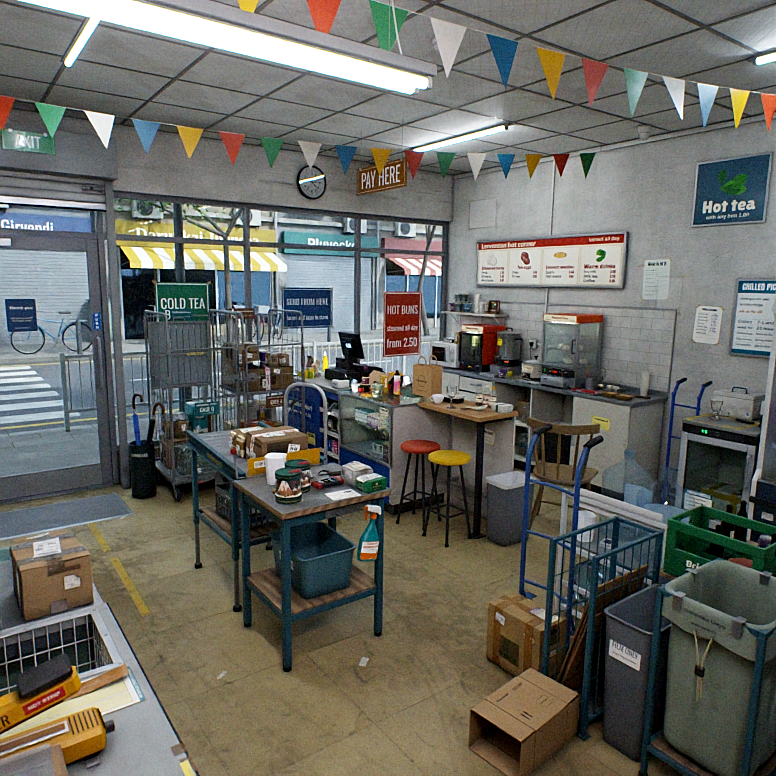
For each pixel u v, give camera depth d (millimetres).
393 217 6893
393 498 4857
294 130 5193
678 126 4899
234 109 4599
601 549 3242
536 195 6272
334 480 3130
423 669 2941
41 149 4522
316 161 6174
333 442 5522
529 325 6489
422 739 2489
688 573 2294
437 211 7159
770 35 3119
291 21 3033
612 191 5574
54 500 5118
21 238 4867
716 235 4869
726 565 2391
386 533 4538
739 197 4699
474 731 2453
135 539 4370
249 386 5381
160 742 1288
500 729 2545
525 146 5682
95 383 5351
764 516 4090
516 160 6326
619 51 3361
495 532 4370
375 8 2318
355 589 3114
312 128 5127
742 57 3419
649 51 3354
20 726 1324
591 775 2318
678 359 5210
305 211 6256
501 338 6450
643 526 2704
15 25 3127
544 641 2634
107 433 5456
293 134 5348
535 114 4615
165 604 3499
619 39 3197
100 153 4756
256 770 2319
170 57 3545
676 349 5217
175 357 5551
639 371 5506
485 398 4662
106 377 5384
